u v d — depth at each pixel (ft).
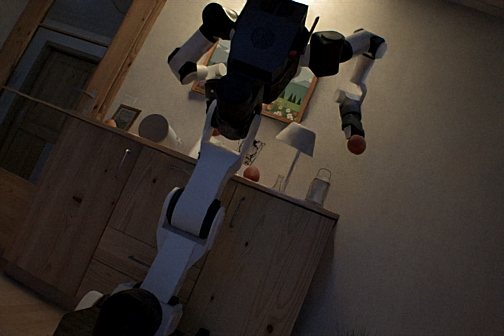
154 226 6.028
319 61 5.064
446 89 7.492
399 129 7.409
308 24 8.166
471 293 6.546
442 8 7.927
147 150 6.344
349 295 6.793
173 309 4.028
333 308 6.771
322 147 7.494
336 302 6.790
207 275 5.760
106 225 6.136
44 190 6.388
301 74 7.852
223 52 8.169
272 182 7.441
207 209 4.509
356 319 6.680
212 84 6.480
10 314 4.818
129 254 5.965
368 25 8.011
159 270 4.444
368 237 6.998
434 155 7.212
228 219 5.928
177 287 4.510
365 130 7.479
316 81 7.754
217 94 4.232
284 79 4.968
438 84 7.535
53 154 6.530
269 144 7.626
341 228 7.092
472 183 7.004
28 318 4.982
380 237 6.973
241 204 5.961
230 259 5.780
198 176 4.674
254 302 5.593
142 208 6.119
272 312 5.531
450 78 7.537
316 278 6.930
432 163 7.181
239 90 4.244
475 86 7.439
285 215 5.847
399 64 7.726
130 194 6.197
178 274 4.438
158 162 6.273
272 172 7.487
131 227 6.065
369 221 7.064
